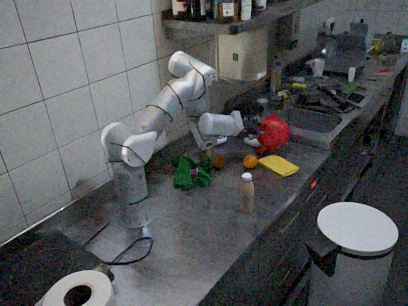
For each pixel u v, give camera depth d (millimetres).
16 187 1363
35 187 1424
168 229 1528
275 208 1612
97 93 1536
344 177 2568
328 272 1700
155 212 1630
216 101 2262
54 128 1421
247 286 1560
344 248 1632
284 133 1893
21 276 1273
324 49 2999
